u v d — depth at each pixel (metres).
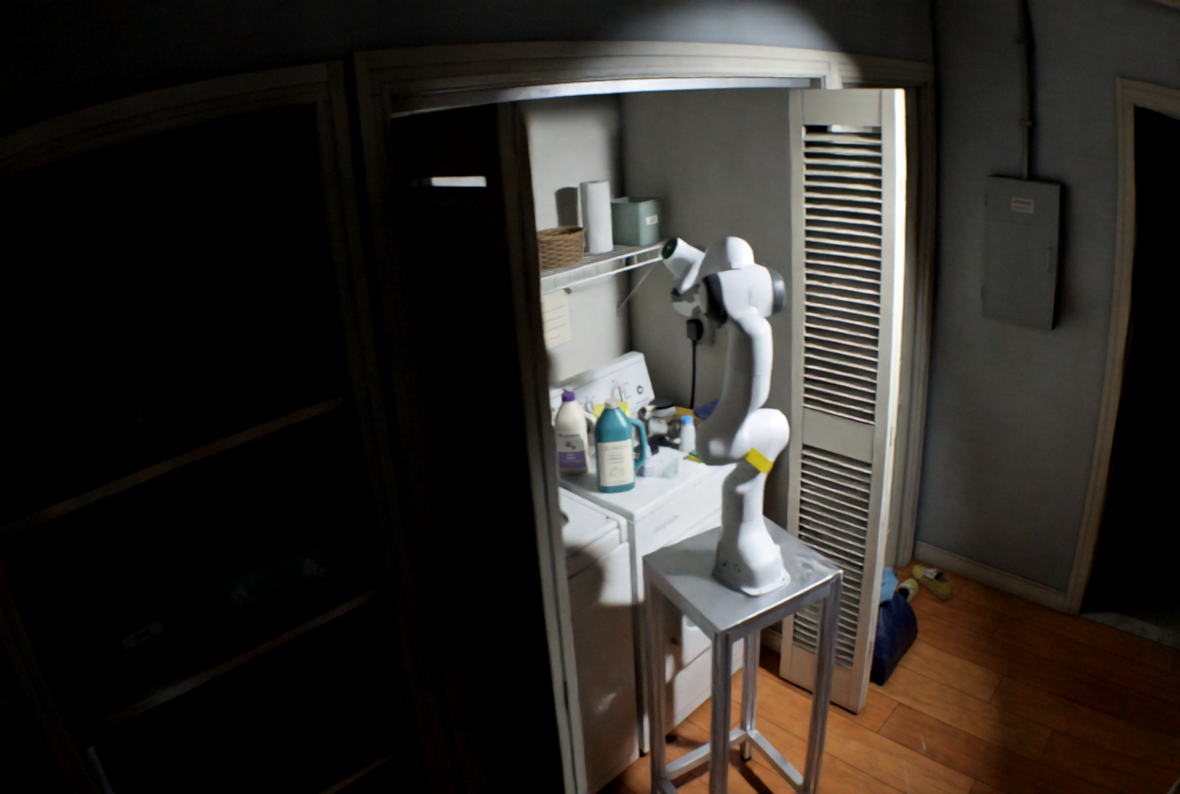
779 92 2.378
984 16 2.574
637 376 3.012
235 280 1.482
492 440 1.312
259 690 1.666
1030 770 2.168
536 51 1.420
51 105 0.838
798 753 2.495
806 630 2.714
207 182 1.396
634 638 2.419
